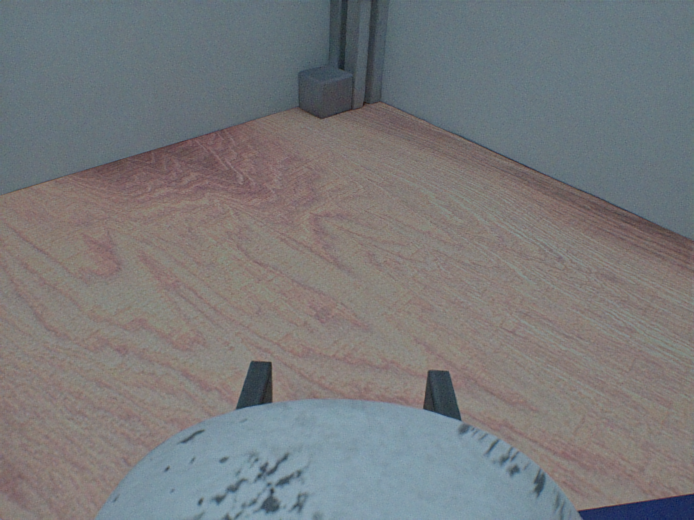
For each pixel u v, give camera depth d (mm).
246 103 462
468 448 67
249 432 67
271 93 476
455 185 401
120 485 70
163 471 65
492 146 448
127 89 383
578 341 276
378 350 264
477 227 357
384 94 519
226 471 61
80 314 274
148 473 67
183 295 289
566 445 227
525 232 355
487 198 388
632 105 351
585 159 391
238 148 431
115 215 347
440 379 100
